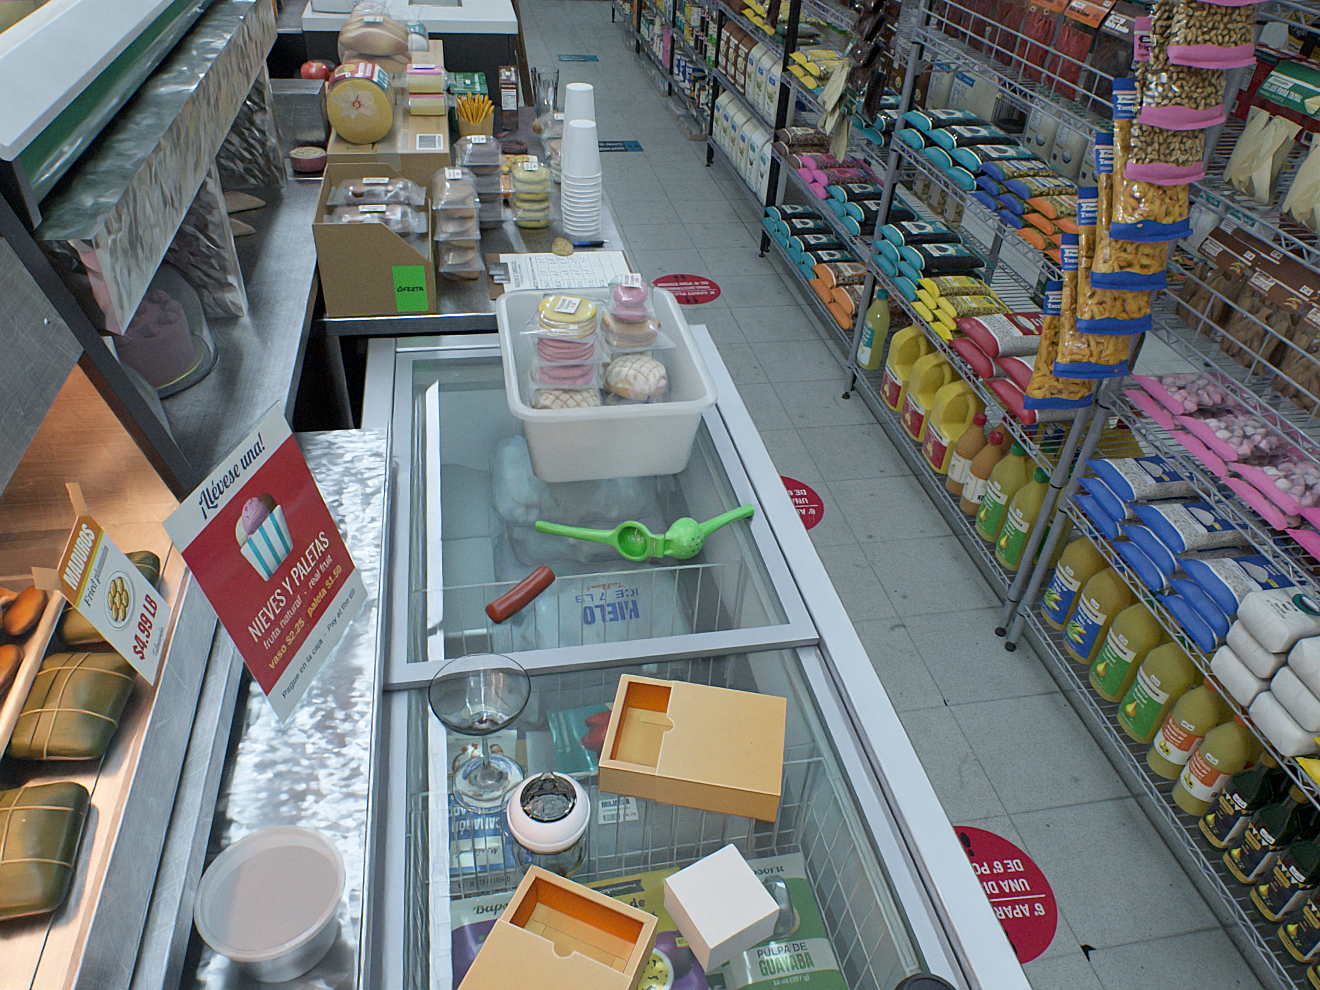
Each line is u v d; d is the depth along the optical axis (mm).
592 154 2180
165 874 827
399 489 1482
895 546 2768
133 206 1022
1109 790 2126
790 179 5256
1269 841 1676
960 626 2518
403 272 1857
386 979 904
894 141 2867
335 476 1419
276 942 807
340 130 2082
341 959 853
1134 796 2117
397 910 959
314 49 2946
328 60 2972
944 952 954
